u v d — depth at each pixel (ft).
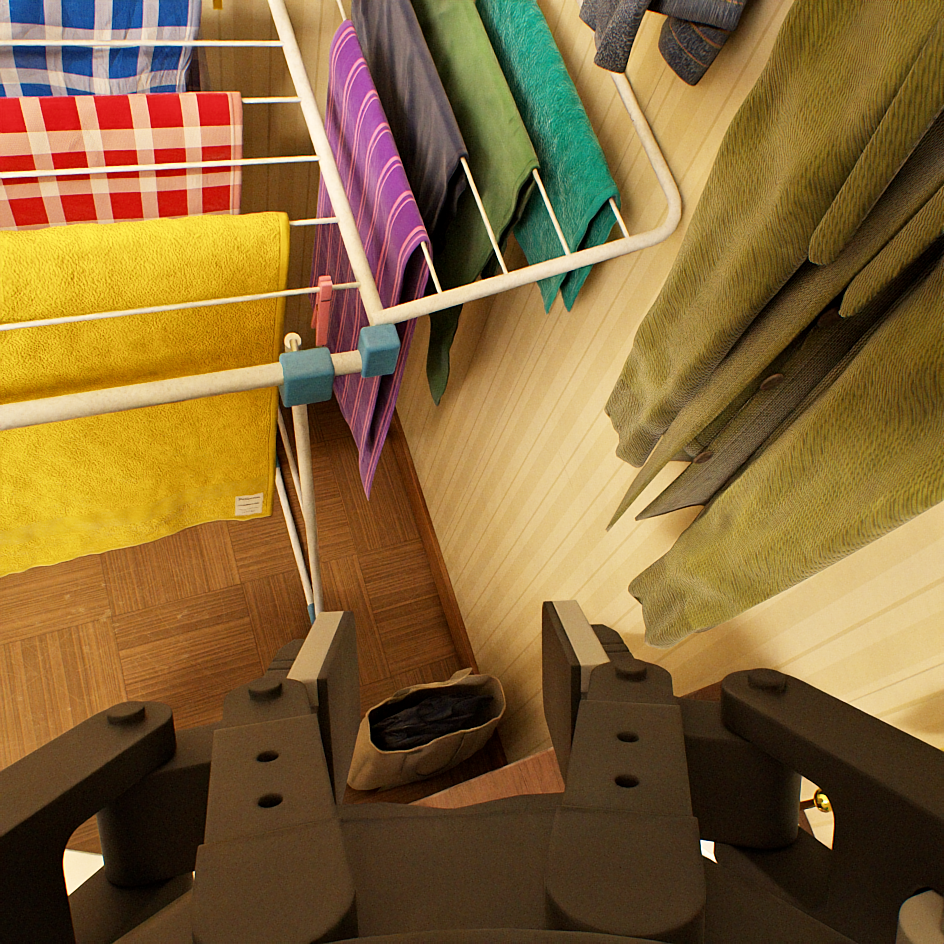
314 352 2.073
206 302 2.054
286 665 0.447
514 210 2.429
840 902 0.293
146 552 4.764
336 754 0.411
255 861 0.196
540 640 3.961
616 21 1.702
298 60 2.429
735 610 1.842
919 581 1.882
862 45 1.186
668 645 2.133
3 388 2.274
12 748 4.204
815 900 0.316
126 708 0.342
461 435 4.394
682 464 2.630
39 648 4.411
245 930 0.172
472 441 4.264
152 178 2.390
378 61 2.670
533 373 3.470
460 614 4.987
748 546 1.689
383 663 4.941
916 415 1.278
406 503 5.376
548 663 0.485
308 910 0.177
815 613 2.211
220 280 2.230
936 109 1.091
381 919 0.218
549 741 4.107
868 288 1.242
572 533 3.430
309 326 4.907
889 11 1.118
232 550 4.918
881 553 1.967
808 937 0.205
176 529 3.402
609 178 2.290
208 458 3.015
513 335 3.574
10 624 4.412
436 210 2.480
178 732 0.370
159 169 2.169
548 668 0.486
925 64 1.067
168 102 2.233
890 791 0.265
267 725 0.291
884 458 1.354
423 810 0.277
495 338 3.752
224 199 2.555
